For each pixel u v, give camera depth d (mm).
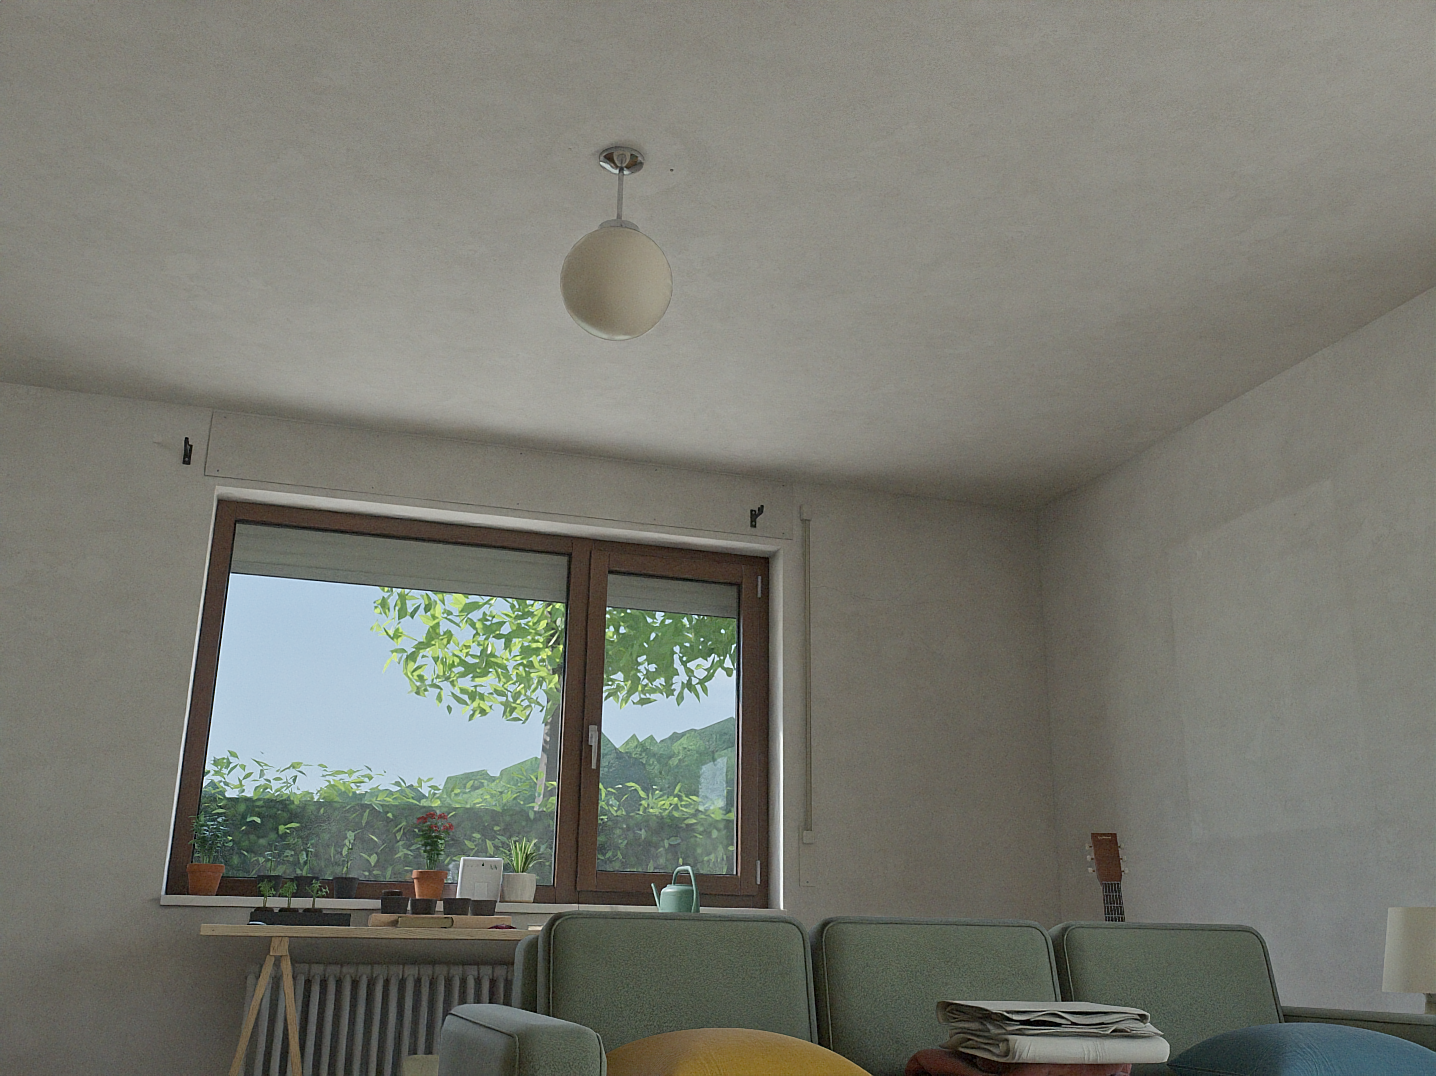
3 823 3945
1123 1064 2477
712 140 2963
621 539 4934
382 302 3728
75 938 3919
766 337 3909
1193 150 2976
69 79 2783
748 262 3485
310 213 3280
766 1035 2289
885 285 3596
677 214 3262
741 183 3127
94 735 4087
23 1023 3819
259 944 4067
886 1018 2781
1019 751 5066
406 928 3598
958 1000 2845
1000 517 5336
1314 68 2696
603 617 4825
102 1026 3878
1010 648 5181
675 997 2663
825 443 4717
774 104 2834
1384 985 3132
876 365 4086
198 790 4264
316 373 4197
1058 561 5204
